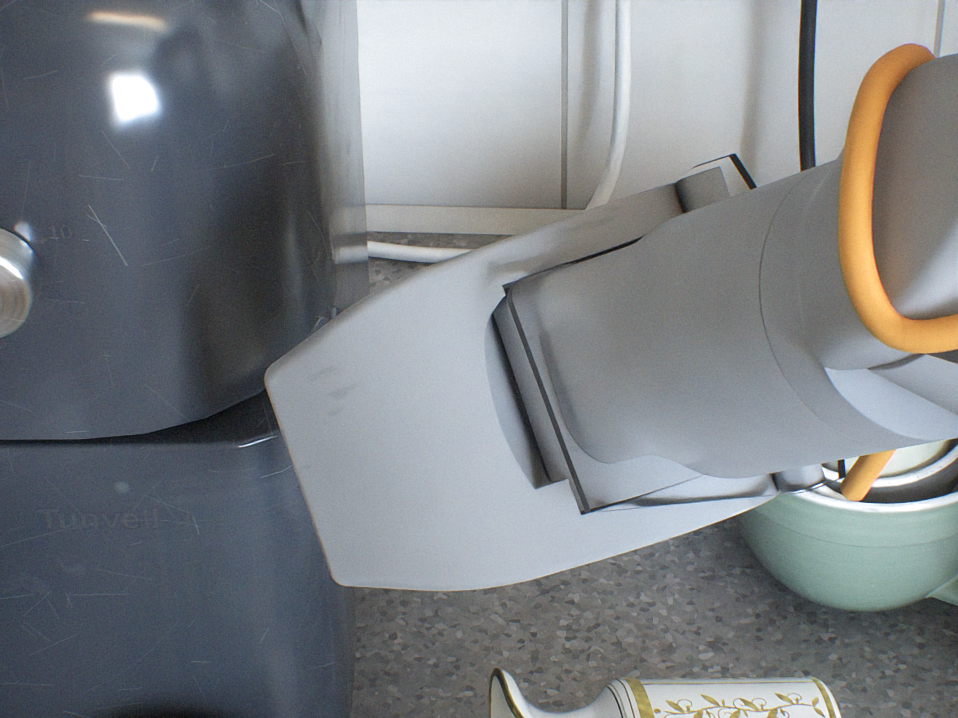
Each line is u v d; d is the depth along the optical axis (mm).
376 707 940
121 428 786
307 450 710
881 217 539
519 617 975
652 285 627
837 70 1112
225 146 747
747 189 1151
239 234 766
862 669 952
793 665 954
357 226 975
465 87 1128
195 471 794
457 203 1164
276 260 784
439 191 1160
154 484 797
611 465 660
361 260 997
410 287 678
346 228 916
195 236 756
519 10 1104
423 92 1130
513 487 676
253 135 753
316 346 698
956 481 959
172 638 835
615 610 977
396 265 1144
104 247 747
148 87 730
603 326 643
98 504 802
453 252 1140
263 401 805
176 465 793
